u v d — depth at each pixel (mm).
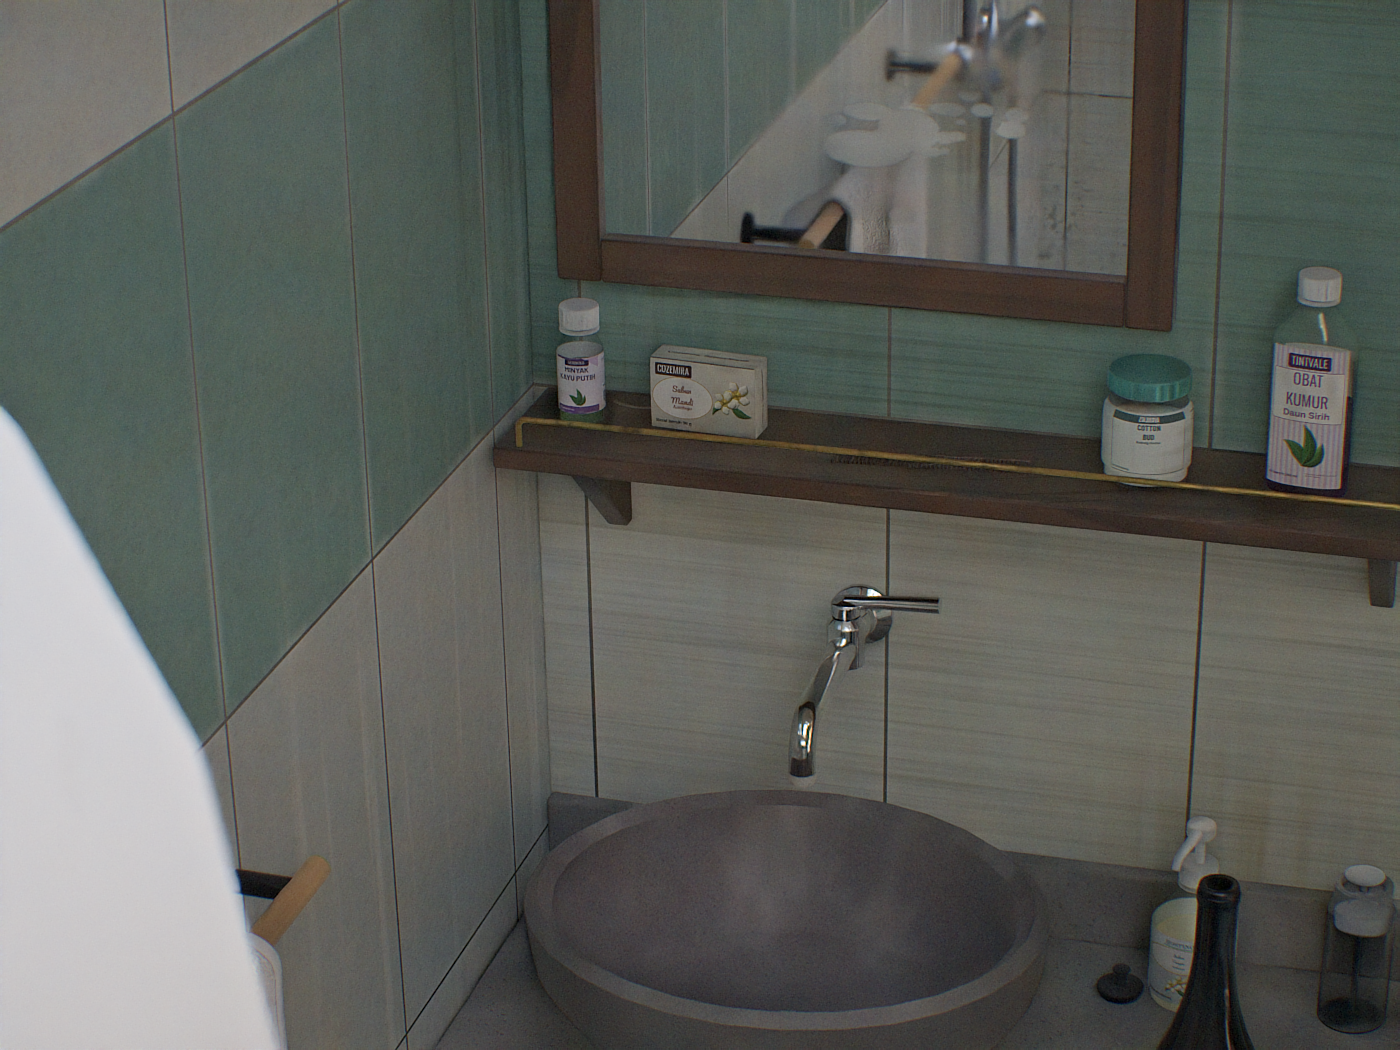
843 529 2429
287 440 1993
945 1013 2162
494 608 2424
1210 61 2190
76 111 1661
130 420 1768
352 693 2150
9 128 1591
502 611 2444
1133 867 2471
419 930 2331
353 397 2095
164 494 1822
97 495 1737
